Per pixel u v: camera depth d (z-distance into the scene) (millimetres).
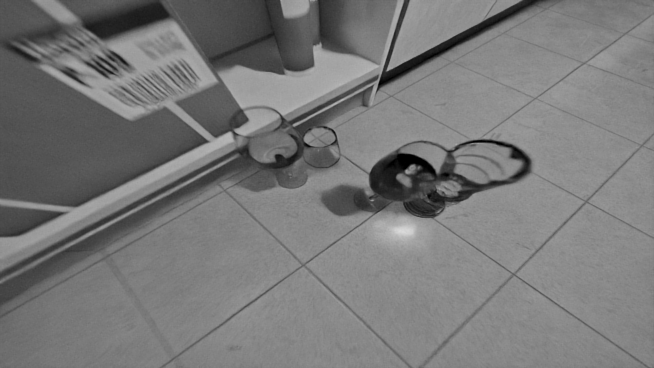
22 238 264
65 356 322
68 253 345
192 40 197
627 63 582
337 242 388
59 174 227
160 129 254
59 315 346
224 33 384
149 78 202
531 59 596
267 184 442
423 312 338
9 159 190
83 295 358
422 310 339
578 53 604
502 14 654
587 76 563
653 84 546
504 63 591
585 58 594
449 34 464
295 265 372
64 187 243
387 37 341
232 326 335
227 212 417
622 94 533
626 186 425
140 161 275
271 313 341
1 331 338
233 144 327
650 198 413
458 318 334
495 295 347
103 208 279
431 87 556
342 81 375
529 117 506
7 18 130
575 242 380
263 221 408
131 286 362
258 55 411
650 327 324
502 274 360
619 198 415
